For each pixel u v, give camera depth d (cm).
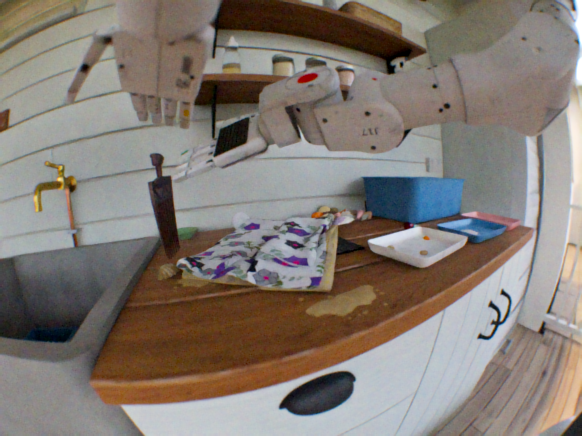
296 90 26.1
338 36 67.9
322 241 43.2
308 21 58.6
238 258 38.3
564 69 7.1
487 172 82.0
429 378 35.1
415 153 98.2
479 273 29.7
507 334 98.9
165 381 14.4
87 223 56.7
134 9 6.7
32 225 46.0
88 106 48.7
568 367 46.8
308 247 39.5
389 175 94.0
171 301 27.9
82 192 53.5
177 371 15.6
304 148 78.2
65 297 47.5
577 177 186.0
